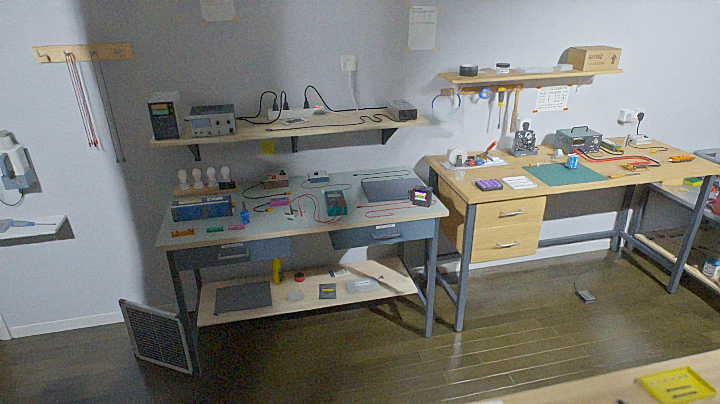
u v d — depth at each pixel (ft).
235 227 6.648
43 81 6.869
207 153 7.889
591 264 10.443
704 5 8.891
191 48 7.141
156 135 6.654
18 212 7.583
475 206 7.381
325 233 9.096
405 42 7.865
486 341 8.289
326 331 8.561
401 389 7.349
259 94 7.672
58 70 6.854
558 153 8.576
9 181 7.006
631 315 8.880
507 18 8.099
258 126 7.318
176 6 6.855
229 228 6.638
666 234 10.701
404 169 8.687
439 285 9.793
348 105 8.103
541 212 7.736
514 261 10.532
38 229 7.299
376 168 8.750
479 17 7.977
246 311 8.058
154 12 6.822
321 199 7.558
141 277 8.585
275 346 8.227
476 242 7.688
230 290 8.579
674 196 9.488
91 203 7.795
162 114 6.565
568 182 7.657
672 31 8.971
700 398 4.095
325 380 7.526
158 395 7.288
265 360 7.930
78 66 6.892
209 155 7.911
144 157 7.675
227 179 7.871
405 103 7.792
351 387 7.394
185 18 6.949
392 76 8.064
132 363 7.897
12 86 6.804
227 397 7.241
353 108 8.147
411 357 7.960
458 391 7.303
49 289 8.269
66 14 6.582
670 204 10.939
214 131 6.836
